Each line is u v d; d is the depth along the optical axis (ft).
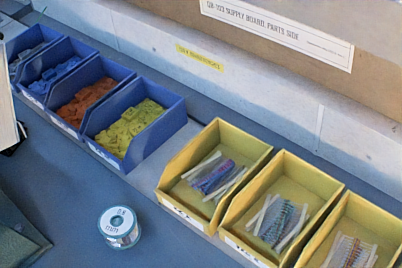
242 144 2.323
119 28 2.915
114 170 2.413
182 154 2.213
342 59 1.958
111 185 2.333
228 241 2.015
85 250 2.080
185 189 2.274
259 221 2.046
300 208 2.131
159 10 2.697
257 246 2.018
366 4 0.632
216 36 2.489
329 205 1.919
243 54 2.380
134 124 2.572
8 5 3.857
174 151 2.465
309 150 2.350
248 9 2.174
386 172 2.030
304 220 2.041
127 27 2.839
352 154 2.129
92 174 2.395
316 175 2.076
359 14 0.654
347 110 2.033
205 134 2.299
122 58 3.059
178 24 2.634
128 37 2.909
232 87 2.479
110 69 2.836
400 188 2.022
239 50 2.406
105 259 2.040
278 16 2.067
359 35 0.680
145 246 2.071
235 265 1.964
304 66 2.166
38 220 2.218
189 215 2.052
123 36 2.946
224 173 2.231
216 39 2.494
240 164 2.350
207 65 2.507
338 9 0.677
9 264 1.947
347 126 2.038
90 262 2.034
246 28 2.273
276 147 2.396
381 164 2.023
